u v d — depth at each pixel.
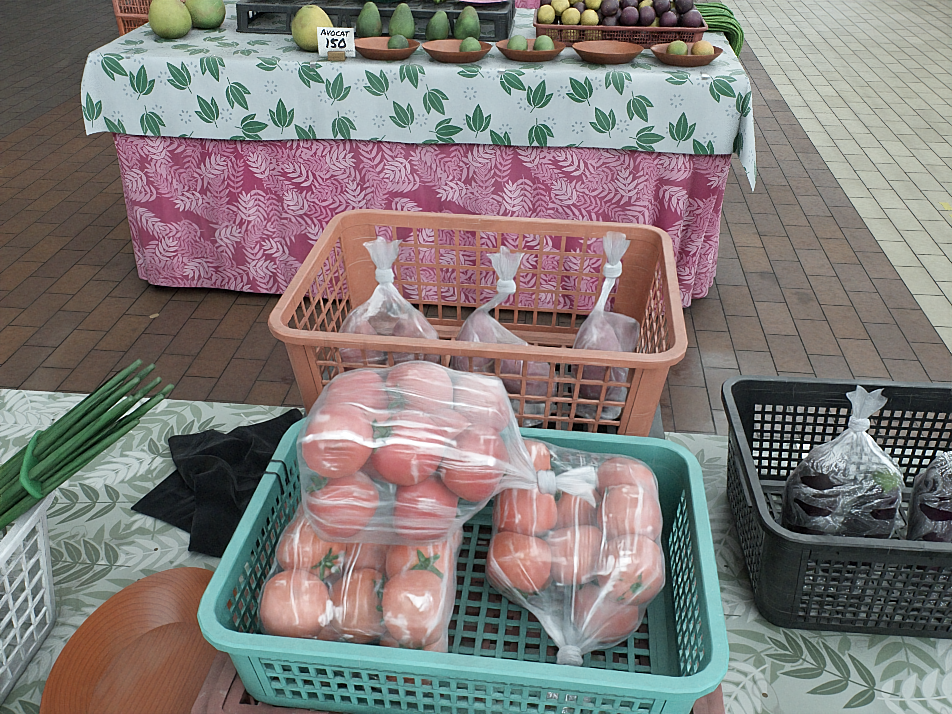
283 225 3.216
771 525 0.862
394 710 0.646
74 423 0.803
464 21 3.061
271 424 1.239
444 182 3.079
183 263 3.325
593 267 3.158
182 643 0.919
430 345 0.815
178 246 3.290
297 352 0.853
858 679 0.894
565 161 2.989
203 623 0.616
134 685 0.876
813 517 0.915
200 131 3.044
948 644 0.933
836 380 1.077
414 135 2.978
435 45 2.993
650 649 0.707
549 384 0.839
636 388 0.829
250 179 3.141
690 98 2.836
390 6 3.208
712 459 1.185
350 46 2.919
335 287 1.031
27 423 1.241
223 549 1.035
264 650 0.599
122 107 3.034
